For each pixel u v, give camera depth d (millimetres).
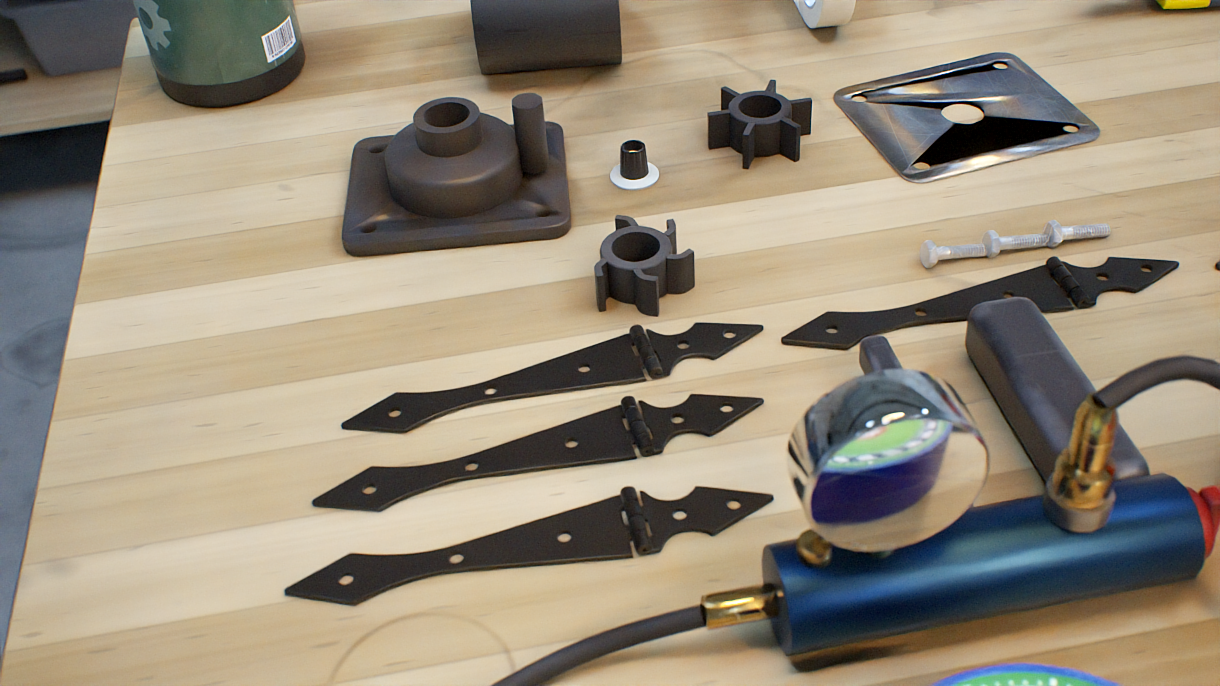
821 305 591
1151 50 738
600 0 708
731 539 494
